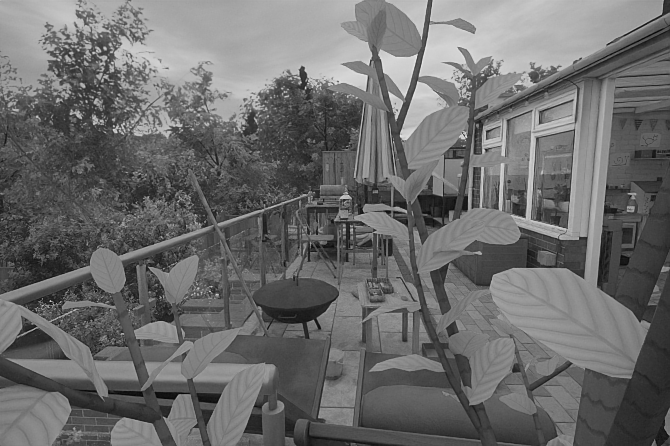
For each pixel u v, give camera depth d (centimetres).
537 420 35.5
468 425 62.9
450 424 63.4
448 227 23.3
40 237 816.8
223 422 19.8
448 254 21.9
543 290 12.0
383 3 22.0
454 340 22.7
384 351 238.1
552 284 11.8
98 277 15.8
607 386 14.3
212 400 81.2
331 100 1359.5
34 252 821.0
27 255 820.5
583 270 327.5
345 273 431.9
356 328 275.0
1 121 1091.9
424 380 135.5
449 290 365.0
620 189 544.8
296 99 1550.1
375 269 345.2
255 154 2605.8
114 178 1207.5
